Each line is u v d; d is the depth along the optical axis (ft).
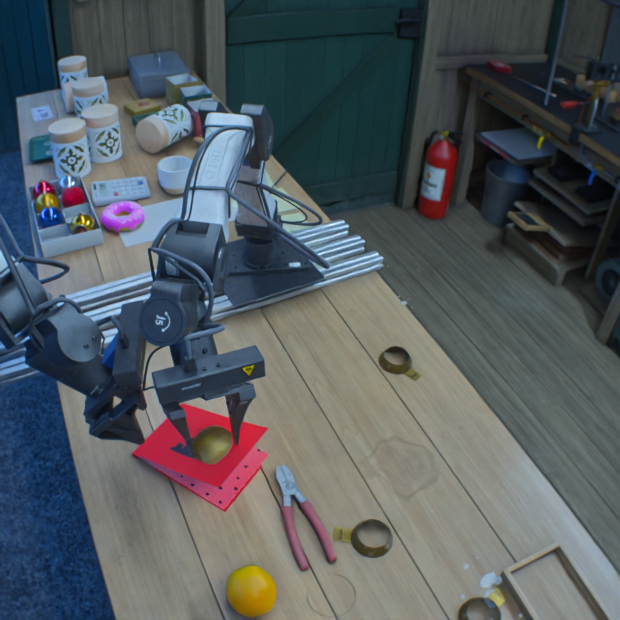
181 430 2.485
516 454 3.067
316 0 7.777
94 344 2.316
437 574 2.562
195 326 2.359
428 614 2.411
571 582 2.454
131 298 4.015
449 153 9.498
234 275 4.004
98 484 2.921
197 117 5.645
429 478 2.972
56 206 4.682
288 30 7.845
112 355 2.474
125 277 4.184
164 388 2.163
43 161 5.537
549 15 9.270
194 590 2.510
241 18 7.500
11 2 10.411
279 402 3.359
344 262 4.171
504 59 9.391
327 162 9.570
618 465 6.361
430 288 8.844
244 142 2.614
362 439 3.168
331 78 8.647
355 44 8.421
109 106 5.378
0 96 11.500
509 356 7.777
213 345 2.499
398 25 8.364
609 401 7.130
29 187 4.900
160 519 2.785
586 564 2.538
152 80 6.539
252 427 3.018
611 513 5.873
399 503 2.864
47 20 6.471
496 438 3.154
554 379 7.448
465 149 9.912
